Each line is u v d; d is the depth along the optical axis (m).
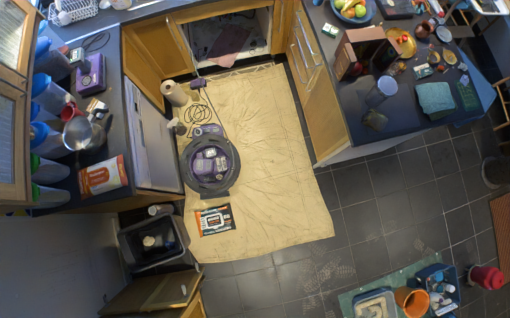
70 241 1.304
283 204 1.942
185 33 1.608
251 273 1.862
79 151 1.013
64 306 1.084
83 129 1.099
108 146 1.107
